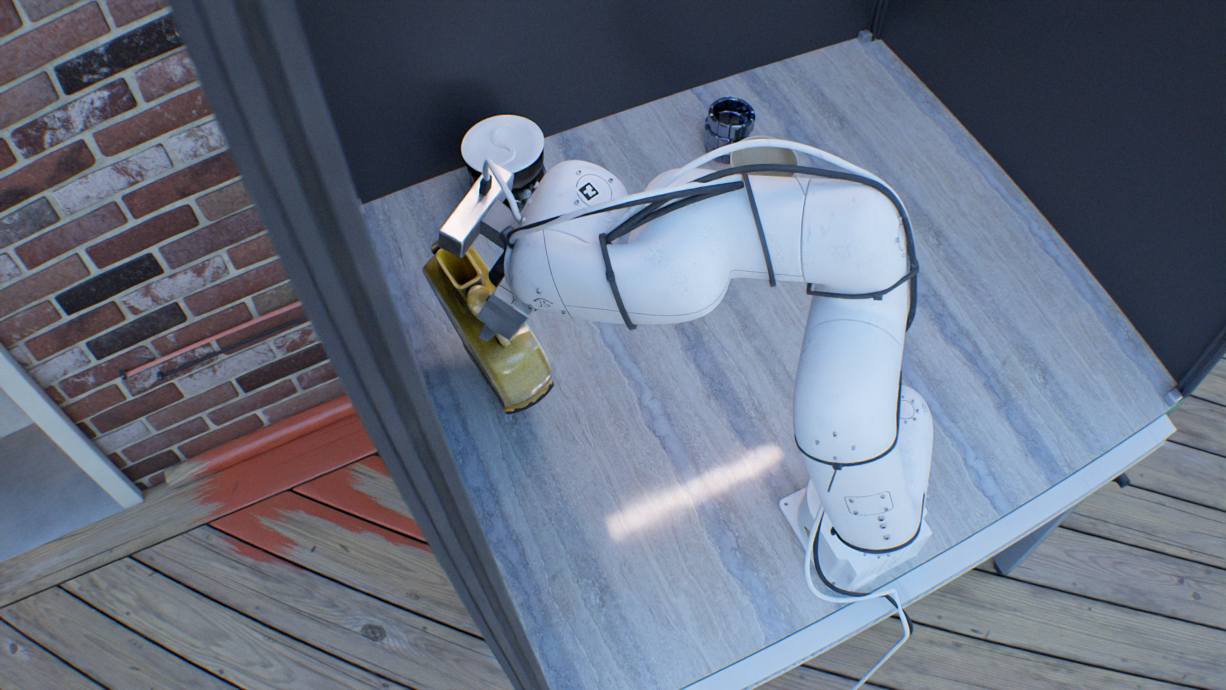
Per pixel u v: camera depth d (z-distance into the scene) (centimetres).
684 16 138.7
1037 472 113.6
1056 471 113.5
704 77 151.5
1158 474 189.4
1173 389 117.5
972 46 136.8
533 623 104.9
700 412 119.6
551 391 121.6
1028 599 175.7
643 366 123.5
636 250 68.5
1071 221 131.0
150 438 180.5
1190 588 174.0
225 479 193.4
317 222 24.4
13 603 176.1
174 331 161.3
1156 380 120.4
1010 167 140.2
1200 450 193.0
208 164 137.2
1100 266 128.2
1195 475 188.6
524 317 81.4
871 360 68.7
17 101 110.0
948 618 174.5
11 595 176.2
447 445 36.4
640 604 106.0
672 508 112.5
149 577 180.4
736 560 108.7
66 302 142.1
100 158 125.7
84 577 179.7
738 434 117.8
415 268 132.9
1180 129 103.1
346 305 27.3
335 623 176.2
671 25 139.1
